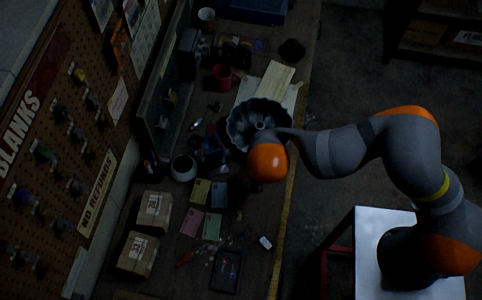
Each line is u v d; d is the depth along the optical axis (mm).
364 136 1015
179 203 1499
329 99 2801
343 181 2529
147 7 1307
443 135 2676
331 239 2007
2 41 774
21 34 782
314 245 2350
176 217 1475
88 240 1198
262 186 1530
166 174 1551
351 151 1015
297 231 2387
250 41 1837
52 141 896
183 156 1544
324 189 2505
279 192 1519
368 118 1032
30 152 821
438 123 2717
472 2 2503
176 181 1538
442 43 2793
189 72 1671
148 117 1368
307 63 1790
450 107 2773
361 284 1487
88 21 953
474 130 2693
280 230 1454
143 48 1342
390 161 931
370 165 2578
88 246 1208
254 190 1388
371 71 2908
